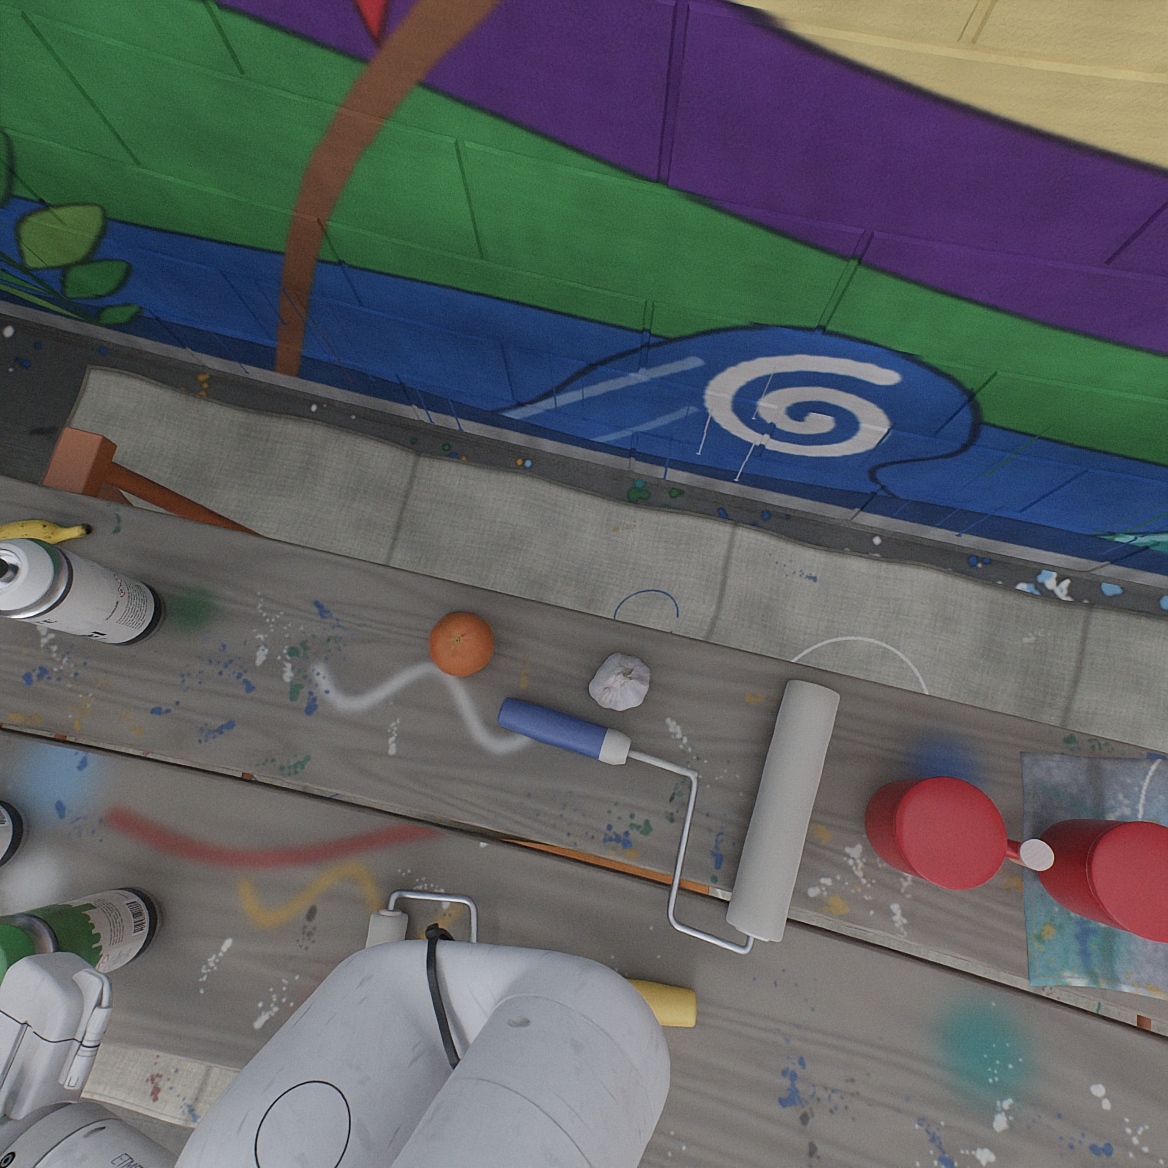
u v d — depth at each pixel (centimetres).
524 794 90.0
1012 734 91.1
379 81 85.9
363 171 99.4
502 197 96.9
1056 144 74.7
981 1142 84.1
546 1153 35.9
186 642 93.3
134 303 151.4
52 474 101.1
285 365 159.7
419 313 127.1
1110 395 106.8
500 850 88.9
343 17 80.2
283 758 90.8
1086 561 157.6
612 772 90.4
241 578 94.6
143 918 85.0
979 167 78.2
